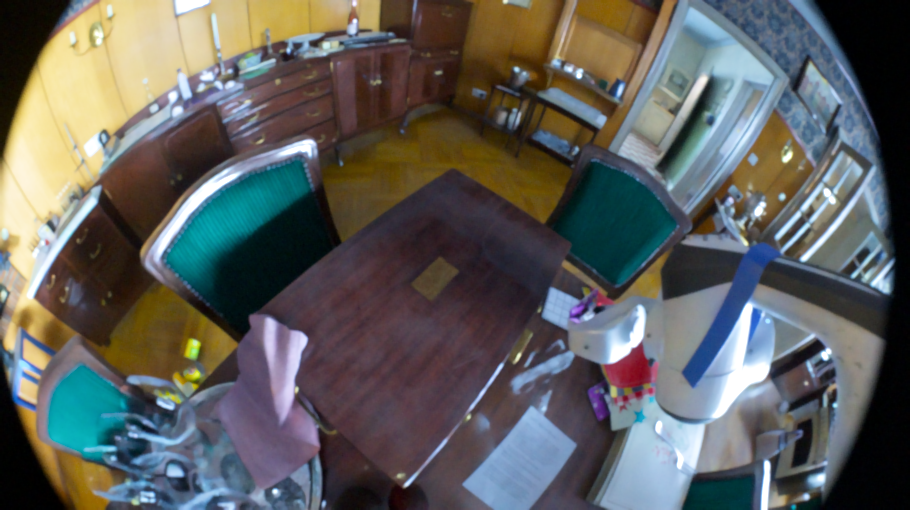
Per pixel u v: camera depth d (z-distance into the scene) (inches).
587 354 11.66
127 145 18.60
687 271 5.55
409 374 11.79
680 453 11.09
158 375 28.85
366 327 12.84
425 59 75.05
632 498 9.49
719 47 60.47
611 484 10.43
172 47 21.03
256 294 19.34
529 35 67.47
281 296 12.91
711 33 56.55
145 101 23.11
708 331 4.73
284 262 20.96
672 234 23.44
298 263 22.43
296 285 13.47
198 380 32.29
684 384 5.33
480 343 13.24
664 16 32.73
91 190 15.77
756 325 4.14
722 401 4.11
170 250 11.42
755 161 36.72
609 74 59.78
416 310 13.84
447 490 11.32
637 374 15.71
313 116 53.80
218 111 32.29
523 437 13.69
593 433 13.92
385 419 10.34
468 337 13.35
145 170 23.85
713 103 71.35
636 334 11.82
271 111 43.22
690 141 96.03
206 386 11.63
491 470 12.28
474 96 99.62
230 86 31.28
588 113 62.67
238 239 16.01
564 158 78.96
